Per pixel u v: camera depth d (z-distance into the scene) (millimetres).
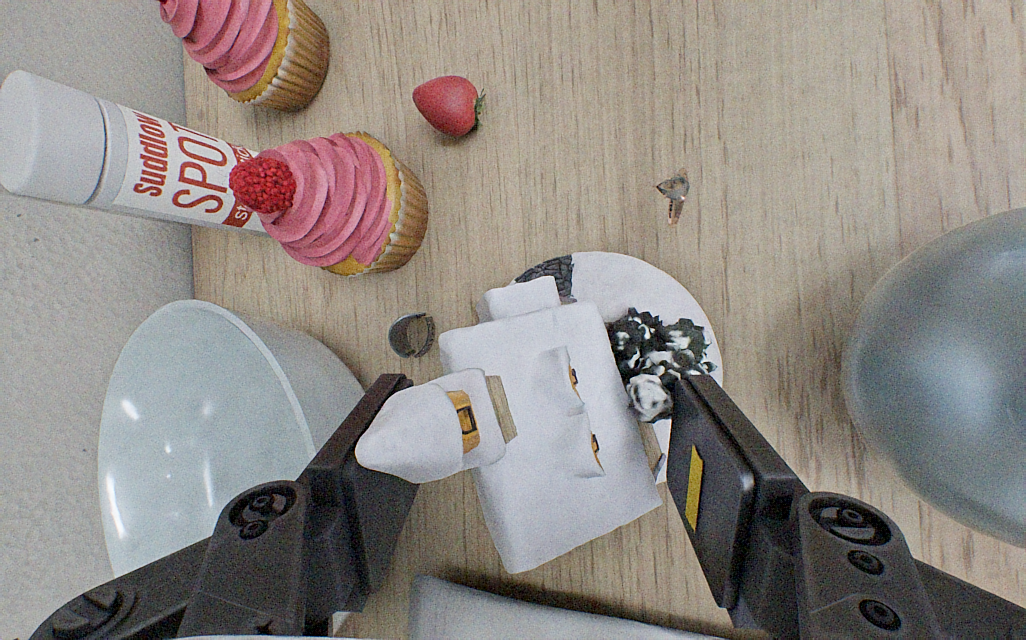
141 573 63
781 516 70
